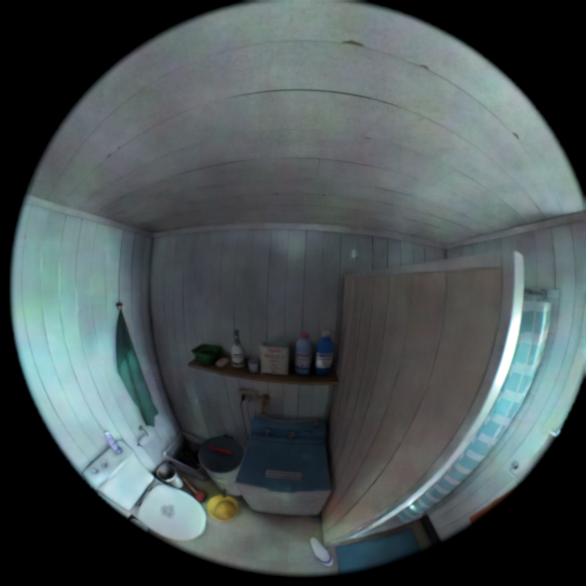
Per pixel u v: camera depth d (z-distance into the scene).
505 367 0.084
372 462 0.275
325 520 0.346
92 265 0.416
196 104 0.138
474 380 0.116
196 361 0.780
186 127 0.186
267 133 0.257
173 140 0.209
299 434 0.812
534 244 0.243
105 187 0.243
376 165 0.341
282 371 0.790
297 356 0.811
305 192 0.540
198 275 0.917
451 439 0.108
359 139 0.260
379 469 0.231
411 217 0.624
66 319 0.239
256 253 0.914
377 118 0.189
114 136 0.104
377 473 0.229
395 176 0.370
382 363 0.392
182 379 0.942
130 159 0.200
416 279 0.286
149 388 0.770
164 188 0.399
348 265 0.917
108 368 0.463
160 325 0.928
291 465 0.575
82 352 0.306
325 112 0.196
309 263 0.916
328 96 0.157
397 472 0.170
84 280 0.367
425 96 0.102
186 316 0.926
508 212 0.281
